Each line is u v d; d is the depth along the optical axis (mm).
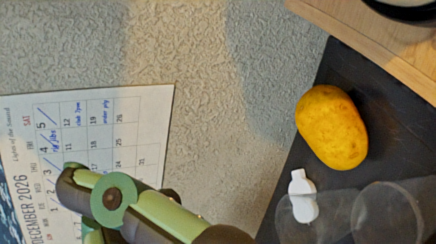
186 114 460
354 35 312
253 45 441
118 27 357
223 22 405
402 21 235
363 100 382
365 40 300
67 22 329
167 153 485
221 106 477
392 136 346
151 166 480
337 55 414
